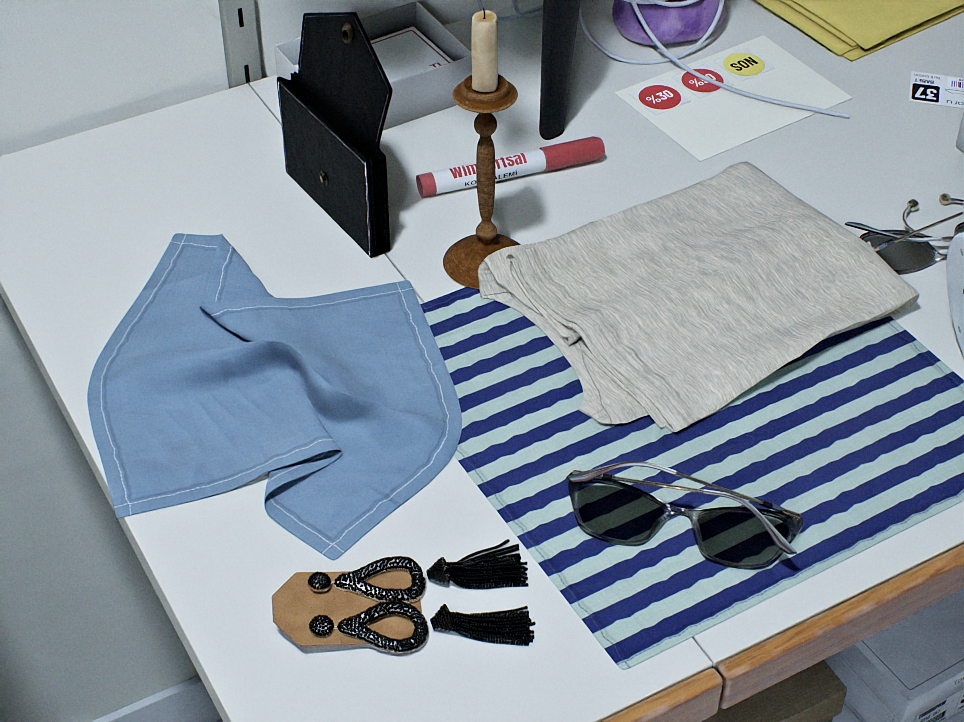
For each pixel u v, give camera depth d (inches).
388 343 40.92
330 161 43.09
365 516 36.78
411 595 34.87
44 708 63.66
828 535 36.46
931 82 49.65
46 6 45.07
